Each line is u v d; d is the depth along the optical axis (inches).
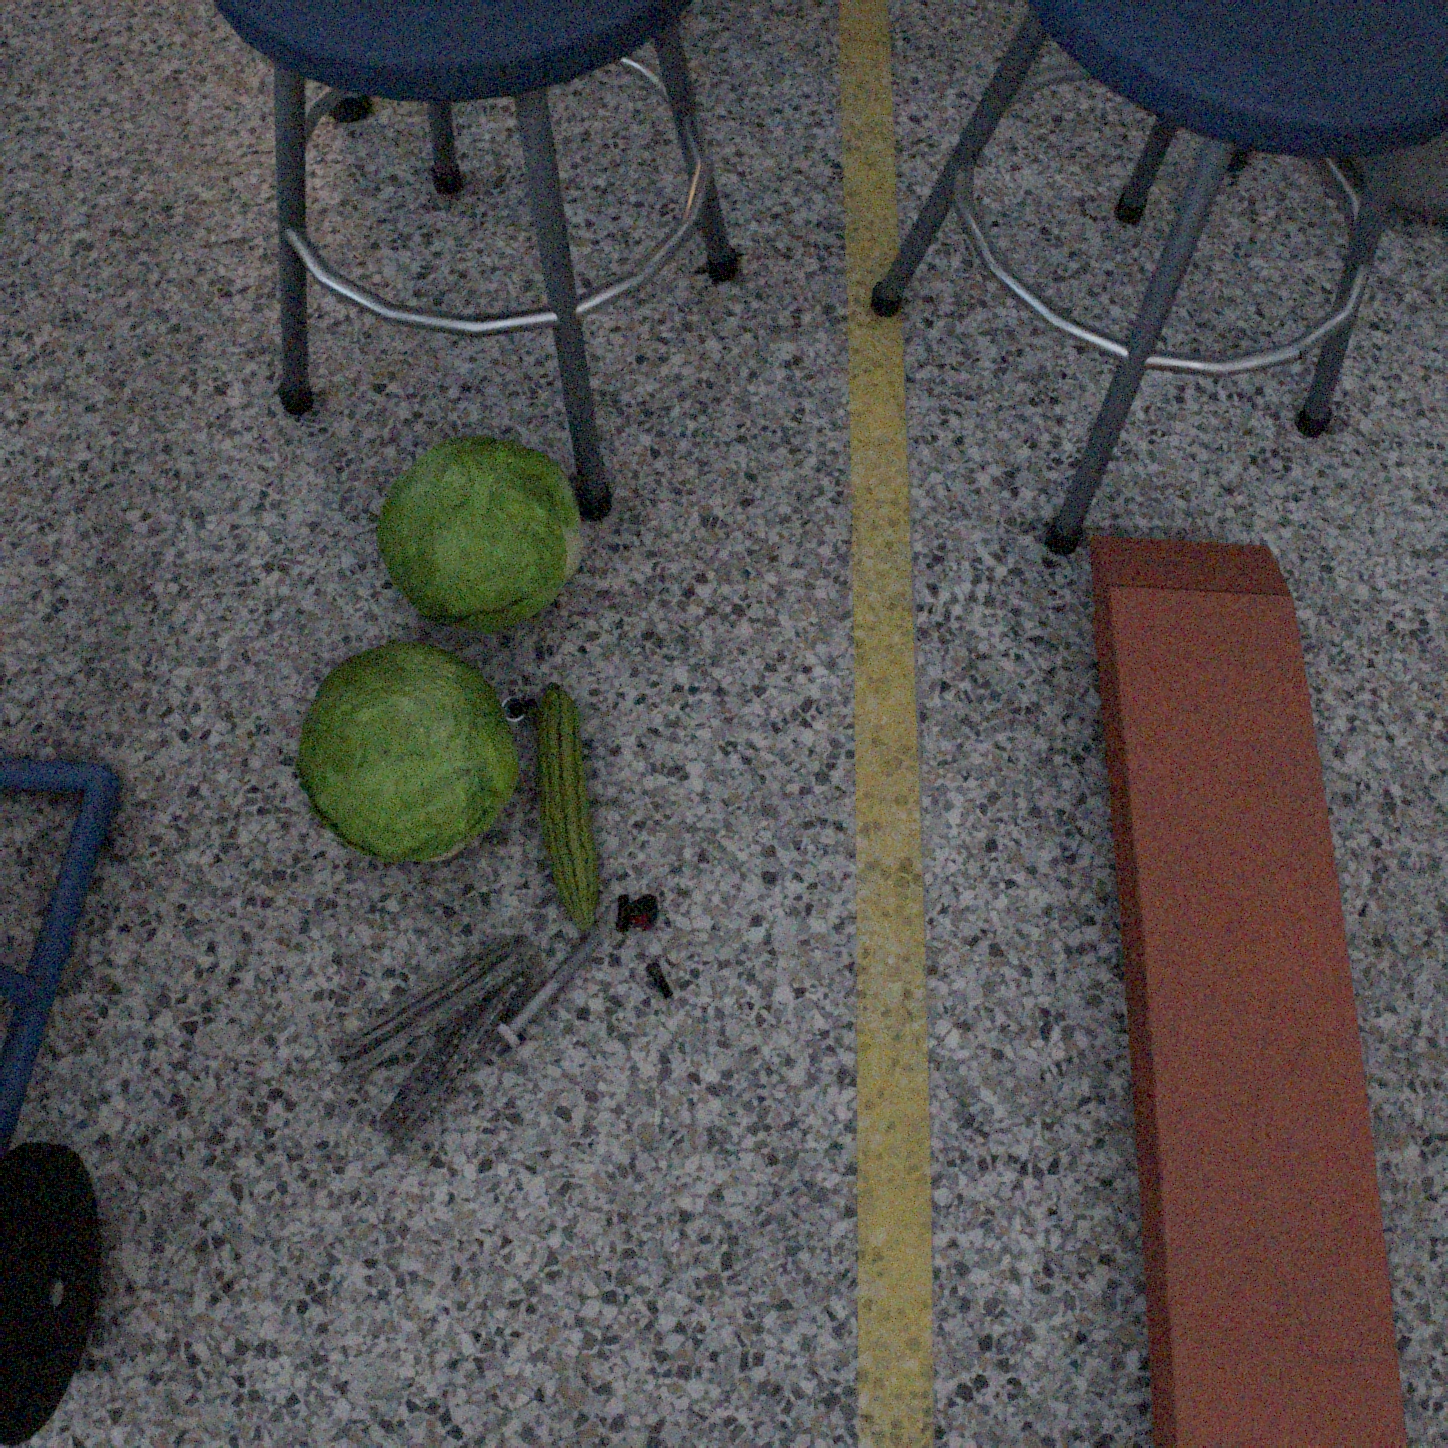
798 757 41.99
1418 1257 36.14
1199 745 38.92
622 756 41.79
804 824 41.07
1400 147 31.69
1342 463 47.58
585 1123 37.13
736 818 41.08
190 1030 37.73
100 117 52.86
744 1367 34.58
